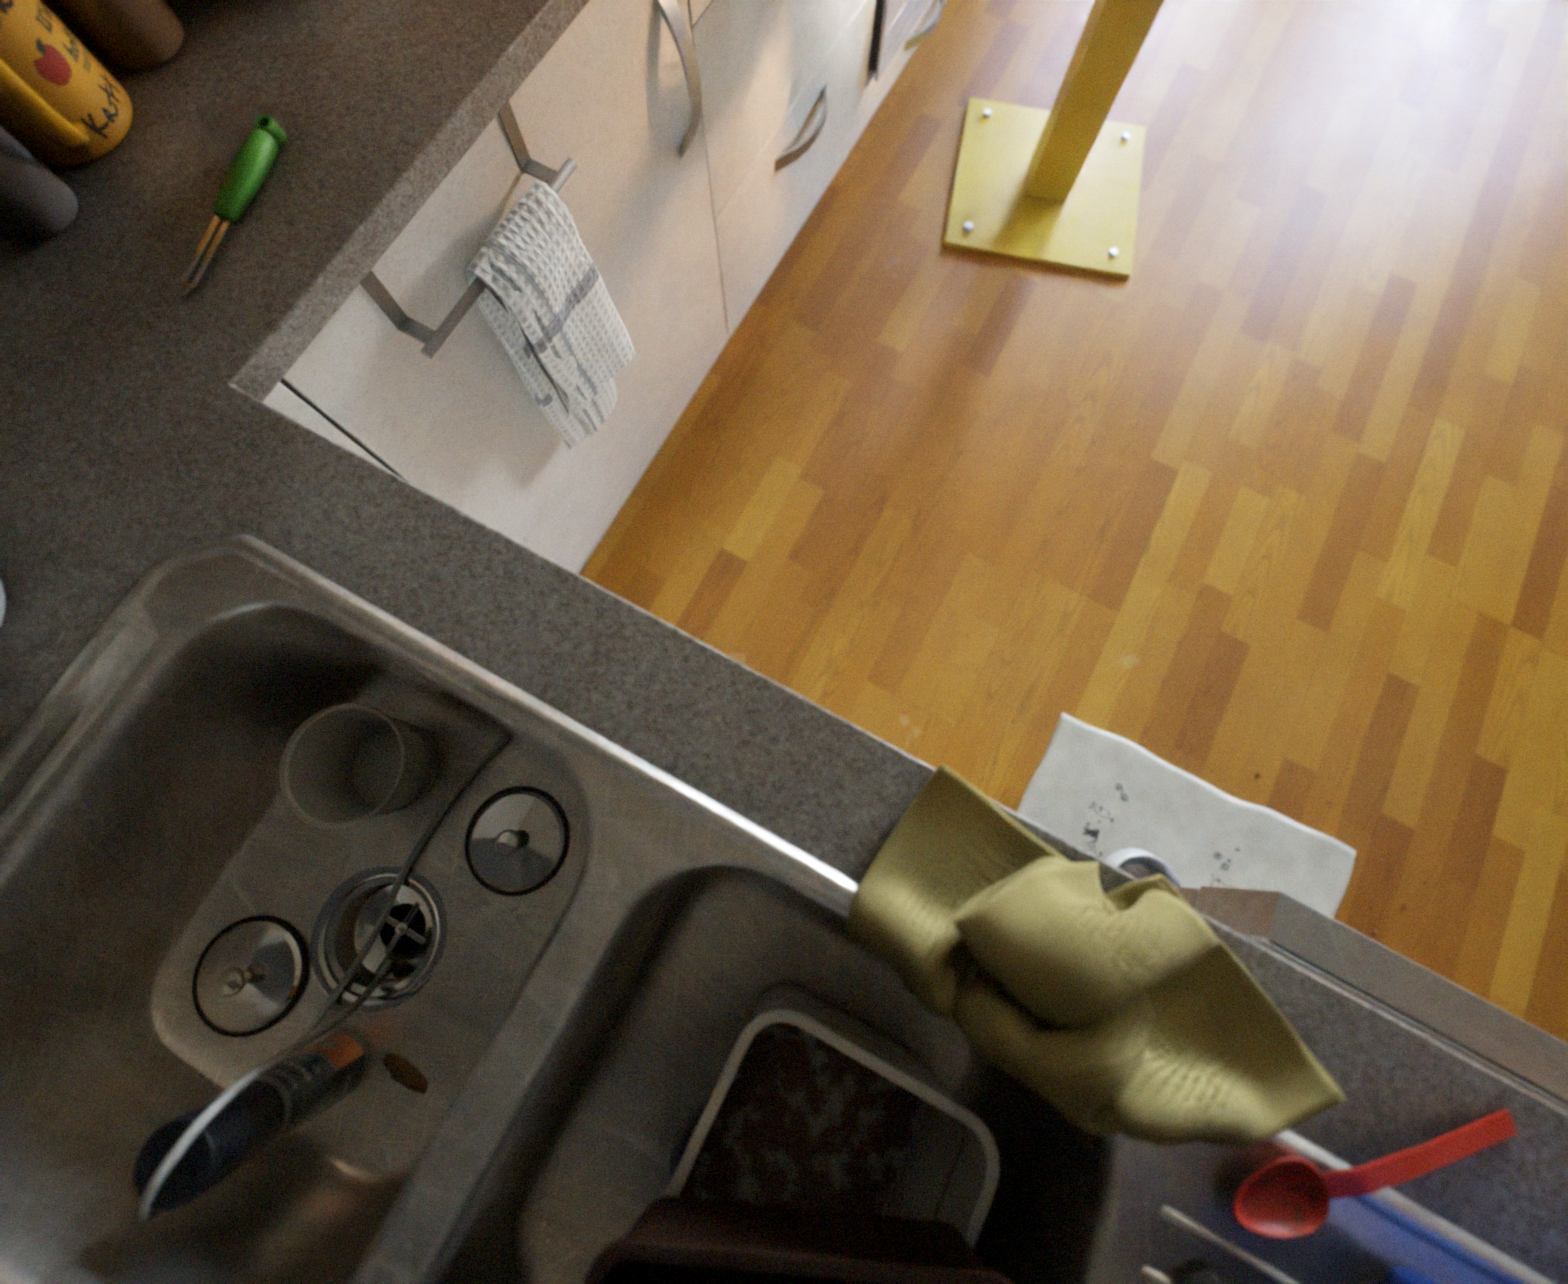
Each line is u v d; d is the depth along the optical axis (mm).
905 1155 514
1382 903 1251
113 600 450
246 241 519
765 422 1484
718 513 1432
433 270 632
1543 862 1270
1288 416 1494
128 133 543
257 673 505
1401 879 1262
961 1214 416
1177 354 1531
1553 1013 1208
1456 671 1358
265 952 546
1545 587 1401
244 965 542
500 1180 419
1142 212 1625
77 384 488
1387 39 1762
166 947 540
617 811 416
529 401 862
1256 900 477
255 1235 440
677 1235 359
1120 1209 367
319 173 535
